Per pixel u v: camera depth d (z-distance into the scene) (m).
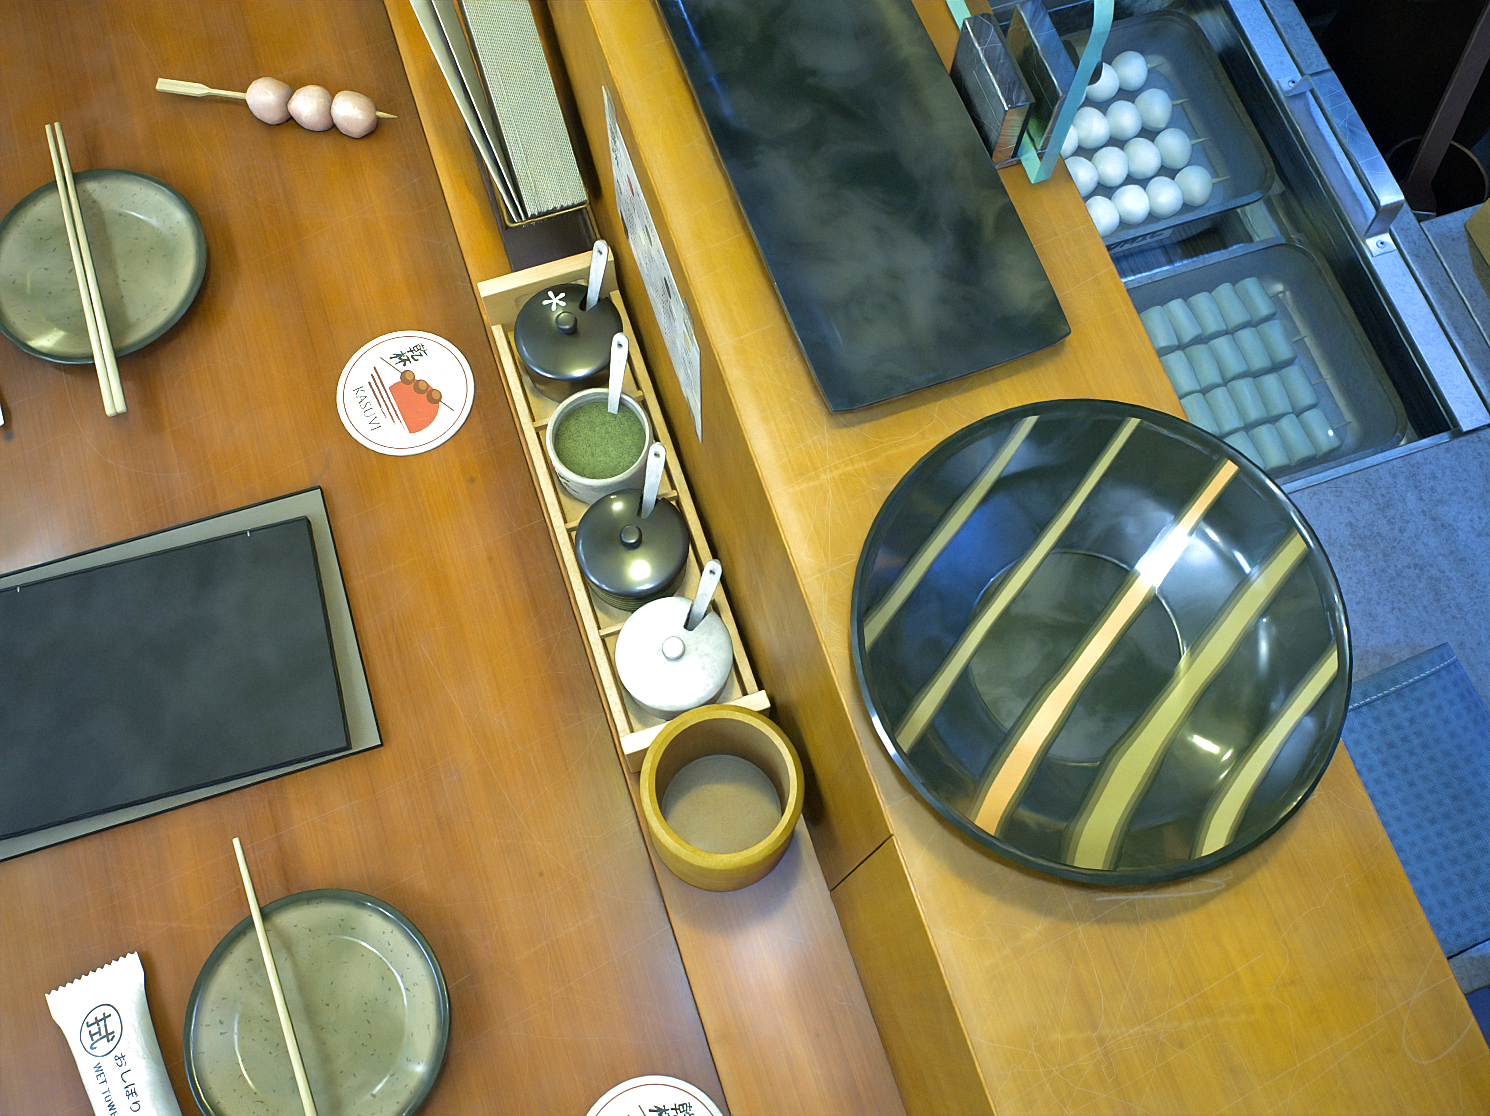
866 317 0.575
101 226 0.954
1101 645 0.533
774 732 0.688
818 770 0.673
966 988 0.501
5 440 0.912
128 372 0.929
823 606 0.546
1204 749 0.512
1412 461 0.793
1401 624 0.762
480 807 0.840
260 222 0.968
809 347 0.565
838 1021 0.777
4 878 0.822
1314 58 0.882
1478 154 1.026
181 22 1.021
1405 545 0.777
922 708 0.510
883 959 0.653
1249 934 0.508
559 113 0.808
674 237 0.599
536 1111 0.785
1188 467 0.528
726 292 0.590
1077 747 0.521
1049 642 0.534
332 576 0.878
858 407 0.556
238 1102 0.771
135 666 0.845
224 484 0.904
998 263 0.583
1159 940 0.507
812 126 0.604
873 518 0.558
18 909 0.816
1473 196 0.921
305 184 0.978
